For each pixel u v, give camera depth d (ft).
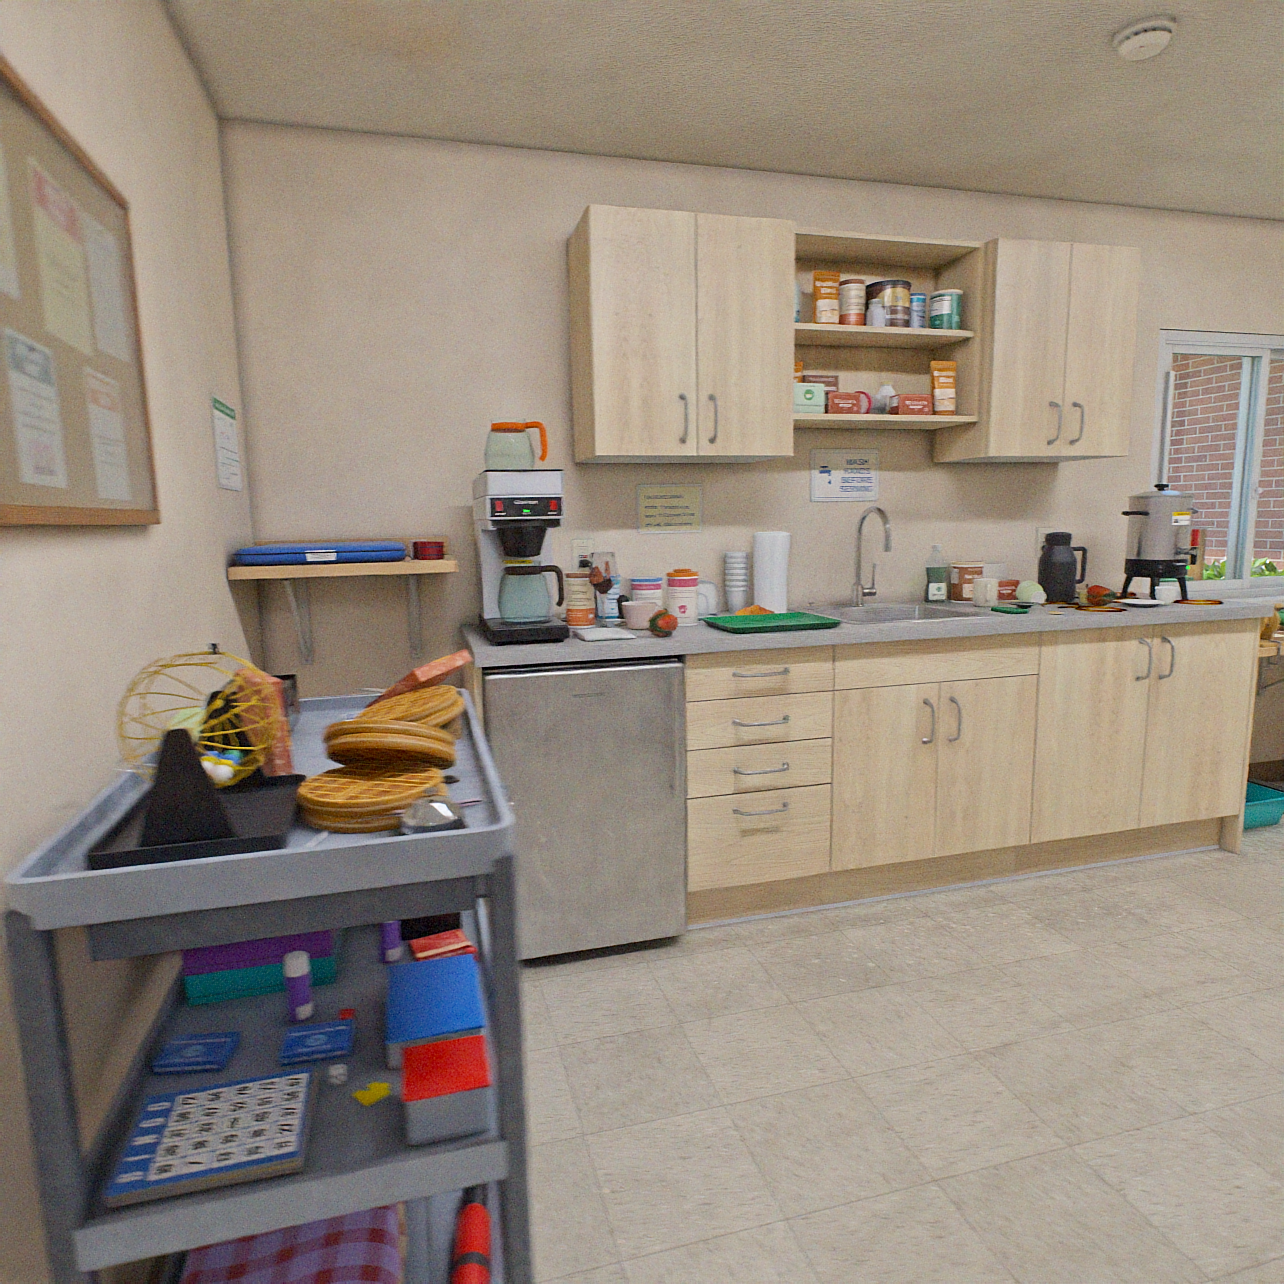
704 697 7.829
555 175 8.637
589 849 7.592
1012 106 7.836
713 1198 5.052
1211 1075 6.061
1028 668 8.756
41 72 3.787
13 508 3.094
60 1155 2.781
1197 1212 4.885
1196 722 9.467
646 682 7.517
